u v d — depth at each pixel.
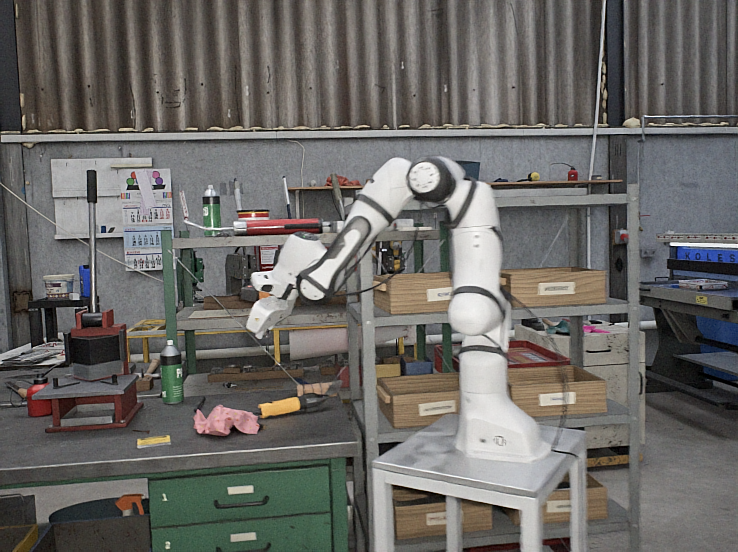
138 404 2.026
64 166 5.076
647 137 5.793
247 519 1.653
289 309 1.821
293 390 2.190
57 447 1.666
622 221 5.780
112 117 5.168
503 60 5.637
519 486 1.300
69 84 5.110
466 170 5.352
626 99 5.782
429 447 1.550
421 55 5.539
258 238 2.212
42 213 5.102
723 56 5.931
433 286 1.886
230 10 5.288
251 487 1.641
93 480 1.589
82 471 1.545
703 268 4.692
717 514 3.008
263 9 5.275
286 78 5.344
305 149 5.365
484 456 1.460
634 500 1.981
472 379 1.497
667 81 5.874
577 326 2.341
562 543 2.532
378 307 2.046
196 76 5.260
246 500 1.643
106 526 2.034
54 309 4.636
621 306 1.936
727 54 5.908
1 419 1.947
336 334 4.593
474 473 1.377
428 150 5.514
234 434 1.728
